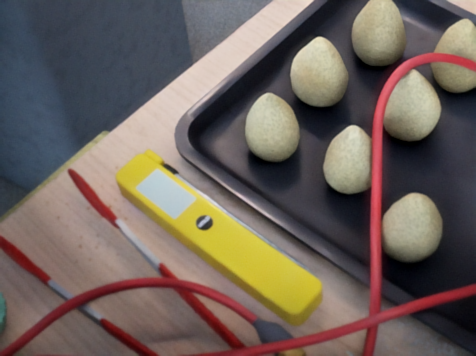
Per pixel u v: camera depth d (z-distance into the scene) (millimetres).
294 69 521
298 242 461
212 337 413
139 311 425
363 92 548
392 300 410
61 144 1127
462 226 465
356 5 613
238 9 1702
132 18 1207
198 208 459
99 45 1133
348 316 423
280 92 549
